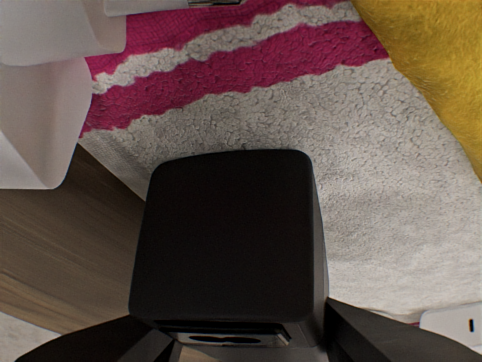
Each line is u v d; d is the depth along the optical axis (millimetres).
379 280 181
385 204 120
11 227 166
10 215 155
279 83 82
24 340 423
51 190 132
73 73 72
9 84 52
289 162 96
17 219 157
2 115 51
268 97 85
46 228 162
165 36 72
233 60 77
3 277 250
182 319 82
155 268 89
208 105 89
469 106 66
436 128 88
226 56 76
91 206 140
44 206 144
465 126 70
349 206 123
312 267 82
